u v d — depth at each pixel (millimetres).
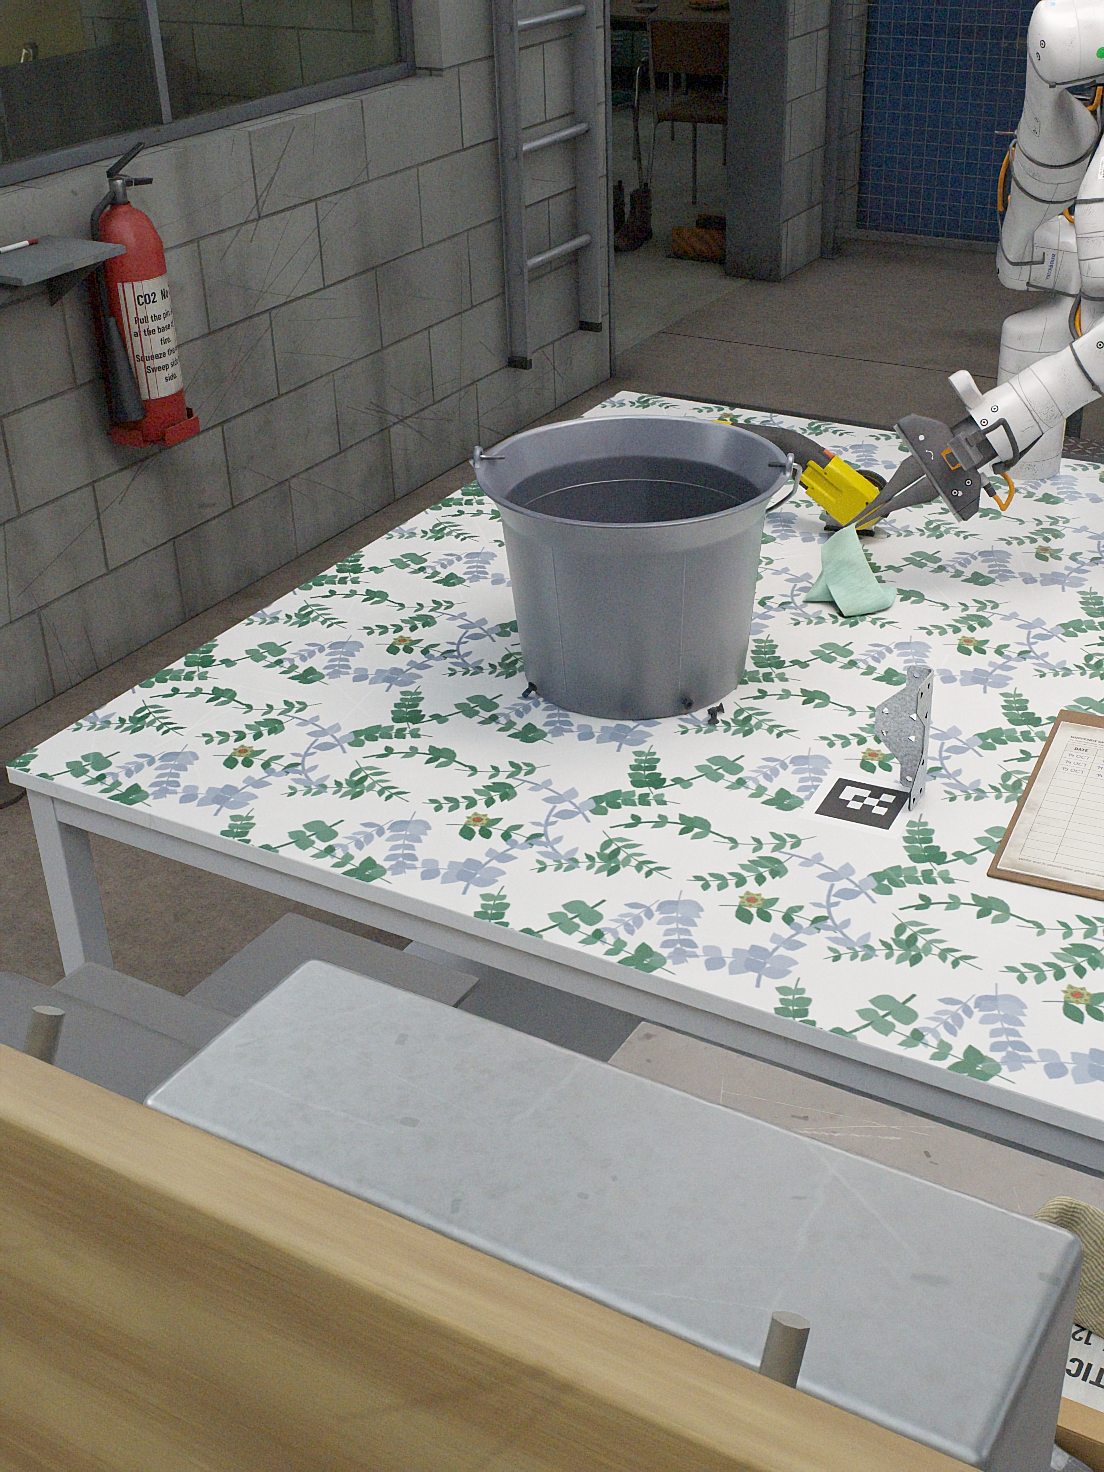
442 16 4265
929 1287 444
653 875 1524
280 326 4011
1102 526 2160
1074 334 1899
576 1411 241
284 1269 264
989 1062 1295
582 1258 456
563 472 1877
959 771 1660
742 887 1503
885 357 5499
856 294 6134
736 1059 1242
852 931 1443
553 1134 497
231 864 1631
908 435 1930
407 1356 257
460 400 4720
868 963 1404
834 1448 226
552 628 1741
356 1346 263
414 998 554
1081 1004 1350
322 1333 266
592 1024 2305
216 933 2908
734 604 1741
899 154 6612
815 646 1899
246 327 3912
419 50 4326
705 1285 447
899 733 1616
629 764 1691
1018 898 1476
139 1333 297
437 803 1640
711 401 2629
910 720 1604
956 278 6274
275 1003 554
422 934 1537
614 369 5406
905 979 1385
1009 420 1885
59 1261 300
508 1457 254
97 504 3641
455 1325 247
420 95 4262
